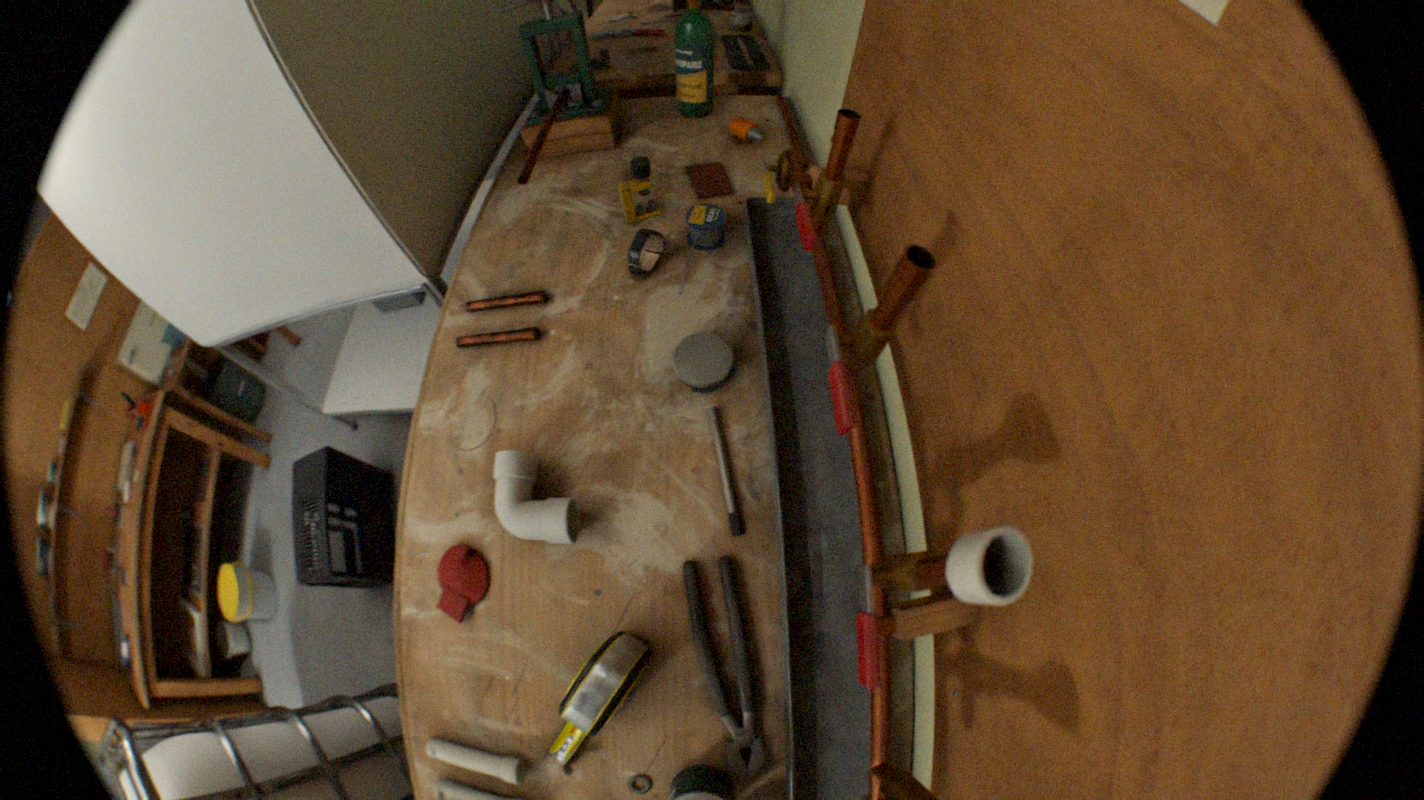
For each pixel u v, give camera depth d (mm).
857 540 412
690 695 355
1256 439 55
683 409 468
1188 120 54
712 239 544
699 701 353
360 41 262
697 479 439
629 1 1123
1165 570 95
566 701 275
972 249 246
